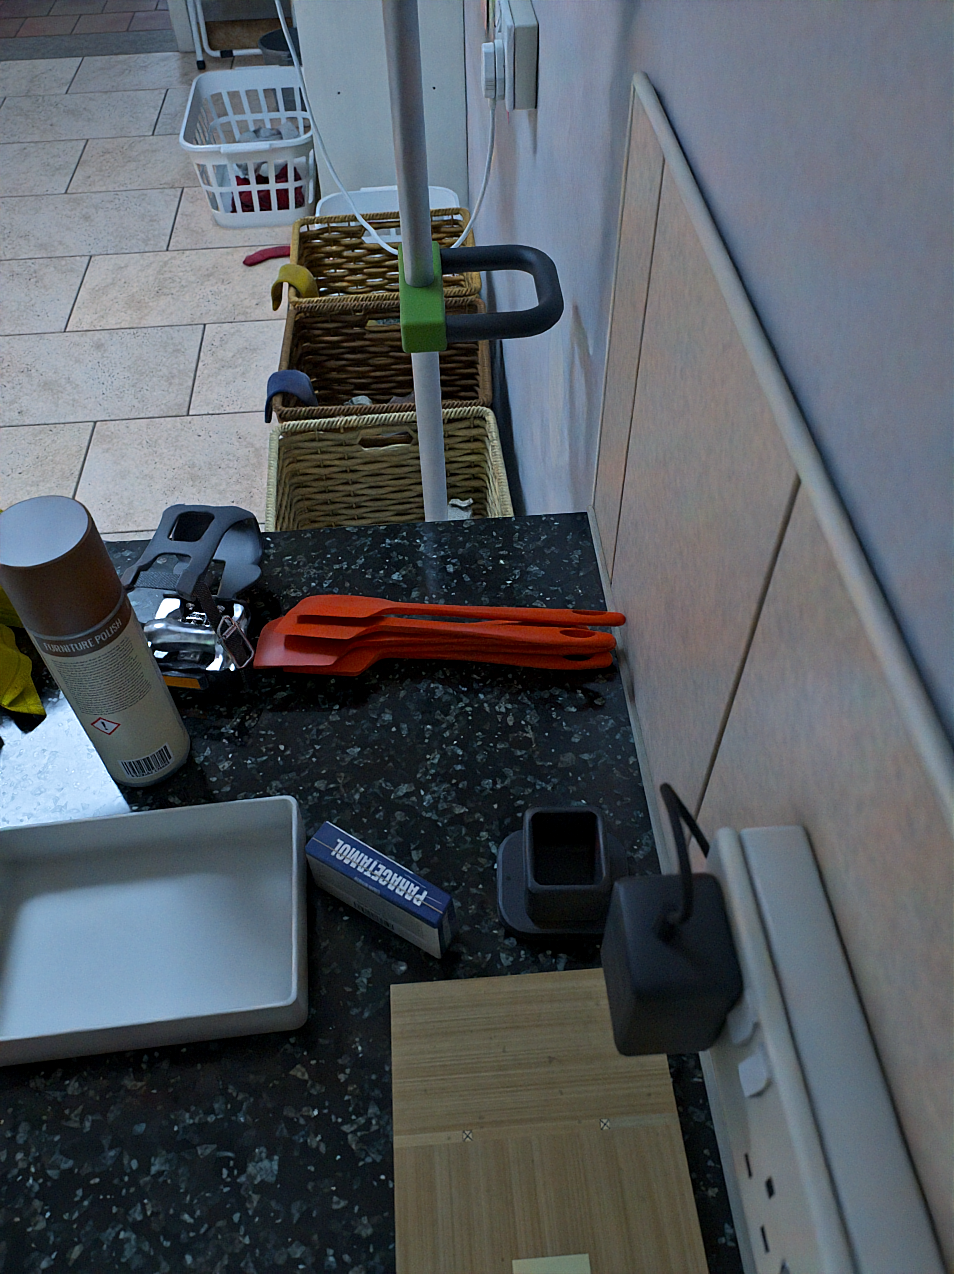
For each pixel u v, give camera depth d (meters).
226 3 3.774
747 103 0.403
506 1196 0.478
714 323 0.434
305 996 0.548
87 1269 0.479
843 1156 0.289
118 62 3.832
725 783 0.464
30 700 0.698
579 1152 0.489
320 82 2.441
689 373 0.482
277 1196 0.497
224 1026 0.530
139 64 3.813
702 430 0.465
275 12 3.807
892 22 0.279
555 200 0.978
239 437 2.326
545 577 0.766
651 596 0.605
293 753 0.668
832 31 0.319
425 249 0.816
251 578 0.735
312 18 2.332
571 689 0.696
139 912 0.594
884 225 0.291
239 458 2.277
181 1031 0.529
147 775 0.643
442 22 2.356
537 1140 0.493
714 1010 0.342
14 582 0.501
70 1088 0.533
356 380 1.967
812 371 0.352
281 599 0.759
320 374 1.961
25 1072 0.539
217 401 2.418
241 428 2.348
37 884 0.607
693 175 0.488
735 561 0.426
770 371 0.371
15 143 3.391
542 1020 0.531
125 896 0.601
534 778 0.650
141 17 4.143
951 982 0.259
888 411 0.295
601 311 0.769
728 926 0.345
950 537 0.263
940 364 0.264
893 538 0.296
